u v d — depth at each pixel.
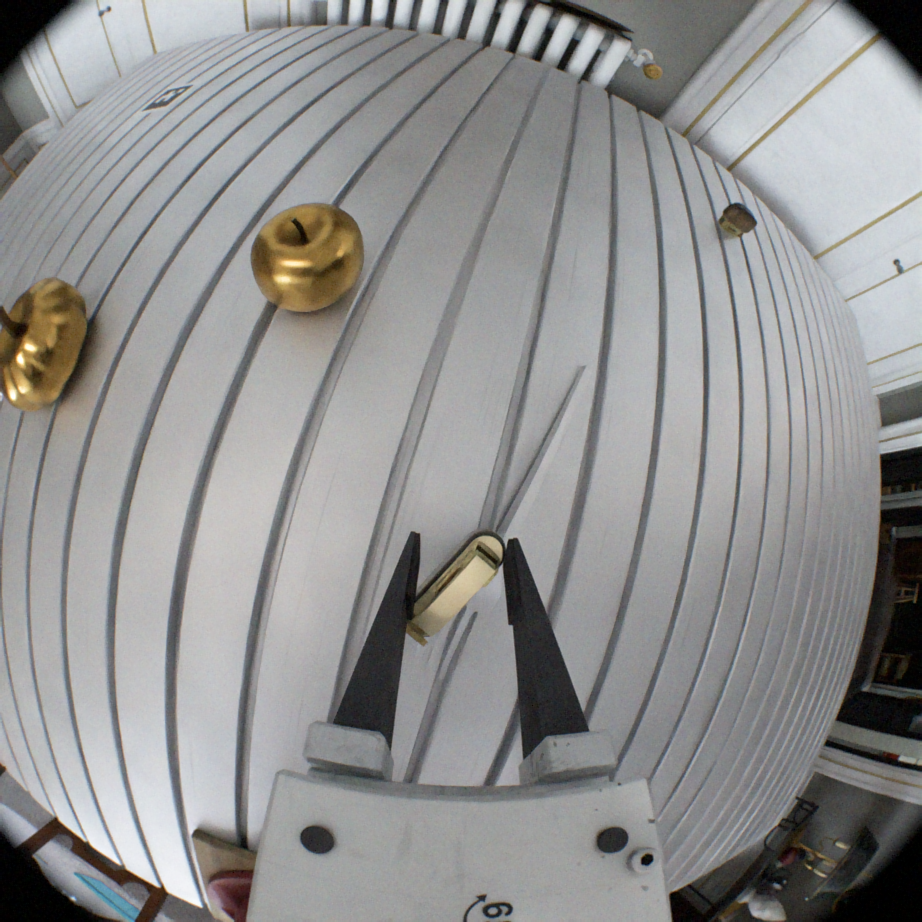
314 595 0.185
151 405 0.179
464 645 0.188
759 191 0.594
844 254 0.557
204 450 0.183
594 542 0.225
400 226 0.244
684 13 0.215
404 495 0.205
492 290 0.237
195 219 0.199
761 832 0.230
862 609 0.339
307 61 0.252
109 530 0.157
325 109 0.239
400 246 0.228
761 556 0.264
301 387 0.201
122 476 0.165
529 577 0.124
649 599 0.229
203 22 0.275
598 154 0.303
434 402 0.216
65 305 0.126
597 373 0.259
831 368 0.373
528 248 0.251
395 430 0.209
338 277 0.173
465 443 0.217
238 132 0.216
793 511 0.286
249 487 0.186
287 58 0.248
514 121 0.284
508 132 0.277
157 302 0.184
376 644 0.094
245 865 0.112
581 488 0.239
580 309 0.251
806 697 0.272
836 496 0.324
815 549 0.294
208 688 0.158
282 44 0.254
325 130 0.234
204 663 0.161
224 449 0.185
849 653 0.318
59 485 0.148
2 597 0.106
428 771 0.178
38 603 0.124
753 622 0.252
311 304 0.181
